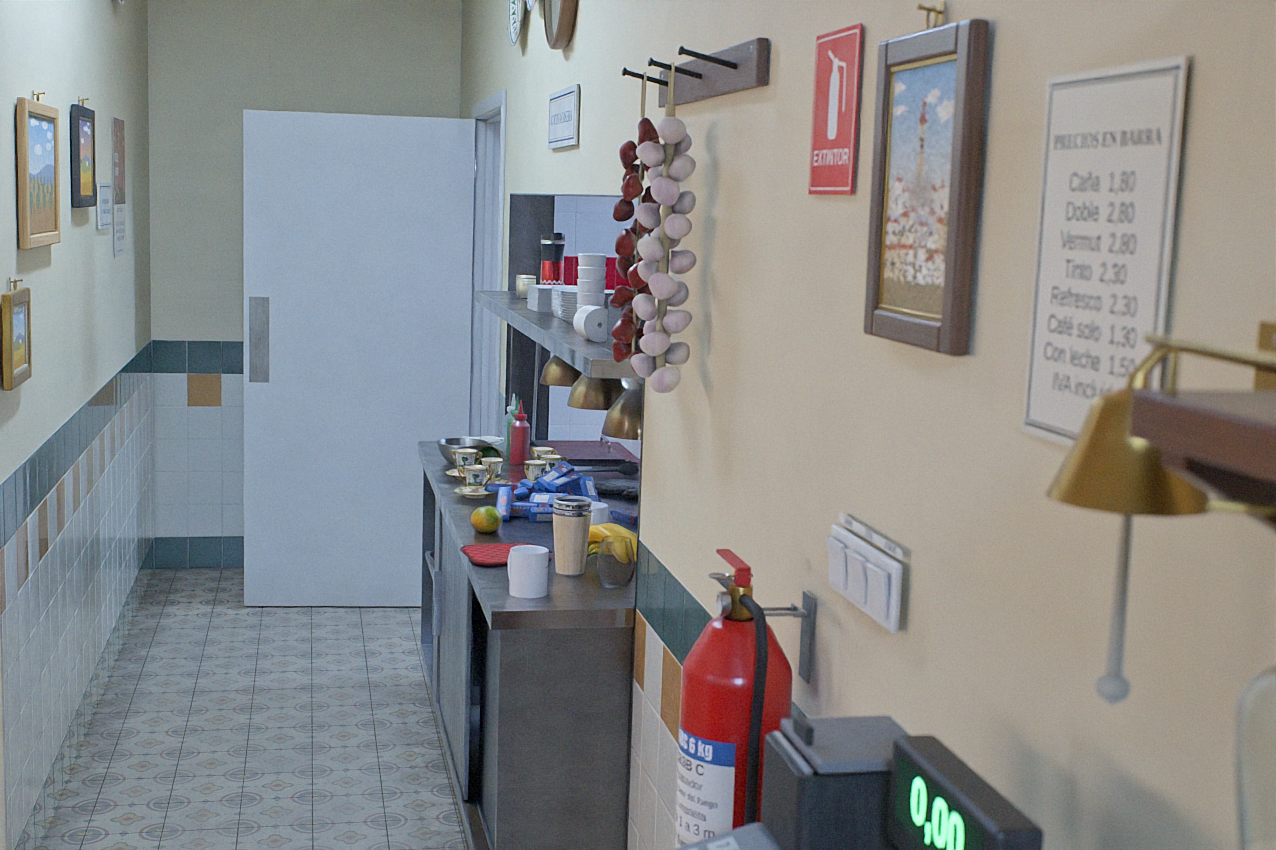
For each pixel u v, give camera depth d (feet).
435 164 20.483
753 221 7.776
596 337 11.362
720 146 8.405
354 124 20.283
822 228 6.732
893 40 5.678
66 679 14.633
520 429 15.852
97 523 16.754
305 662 18.726
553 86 14.150
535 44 15.285
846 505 6.418
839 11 6.528
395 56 22.614
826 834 4.532
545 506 13.350
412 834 13.814
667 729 9.561
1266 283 3.612
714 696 6.605
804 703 6.948
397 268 20.627
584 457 16.187
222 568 23.189
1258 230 3.643
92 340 16.368
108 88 17.588
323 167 20.318
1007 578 4.940
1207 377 3.847
